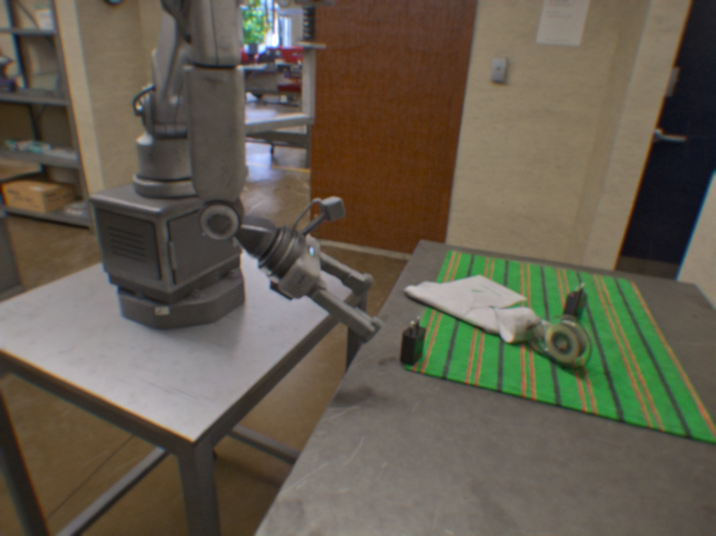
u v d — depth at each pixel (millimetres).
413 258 1032
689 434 562
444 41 2647
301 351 799
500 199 2784
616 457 529
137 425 618
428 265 1001
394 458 514
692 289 956
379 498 466
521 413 590
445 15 2596
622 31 2242
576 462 520
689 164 2415
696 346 755
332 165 3135
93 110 2839
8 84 3179
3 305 833
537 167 2653
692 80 2279
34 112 3603
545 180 2666
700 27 2192
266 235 541
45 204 3341
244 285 879
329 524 437
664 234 2576
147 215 711
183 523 1318
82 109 2843
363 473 493
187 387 659
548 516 455
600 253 2222
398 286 902
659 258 2630
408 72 2768
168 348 742
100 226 771
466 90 2618
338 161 3111
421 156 2930
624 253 2679
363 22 2741
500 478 496
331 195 3219
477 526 442
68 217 3304
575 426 573
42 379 692
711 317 849
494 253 1083
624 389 637
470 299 827
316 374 1971
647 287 954
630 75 1943
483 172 2756
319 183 3213
